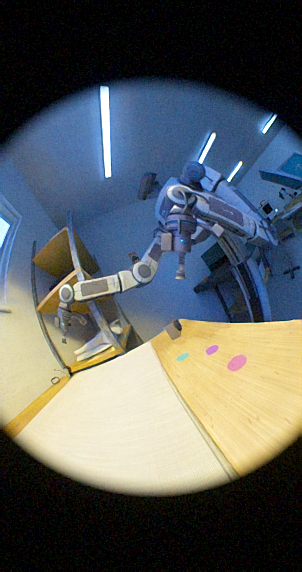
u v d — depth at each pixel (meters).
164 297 1.340
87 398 0.080
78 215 1.104
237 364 0.061
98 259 1.305
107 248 1.356
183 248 0.197
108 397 0.088
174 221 0.179
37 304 0.313
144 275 0.420
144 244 1.450
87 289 0.320
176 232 0.194
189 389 0.071
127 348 1.137
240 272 0.430
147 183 0.368
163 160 0.757
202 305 1.399
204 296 1.431
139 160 0.664
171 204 0.175
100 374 0.196
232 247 0.413
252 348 0.061
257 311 0.382
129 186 1.163
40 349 0.203
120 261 1.347
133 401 0.073
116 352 0.356
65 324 0.255
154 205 1.683
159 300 1.323
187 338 0.208
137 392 0.093
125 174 0.864
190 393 0.063
